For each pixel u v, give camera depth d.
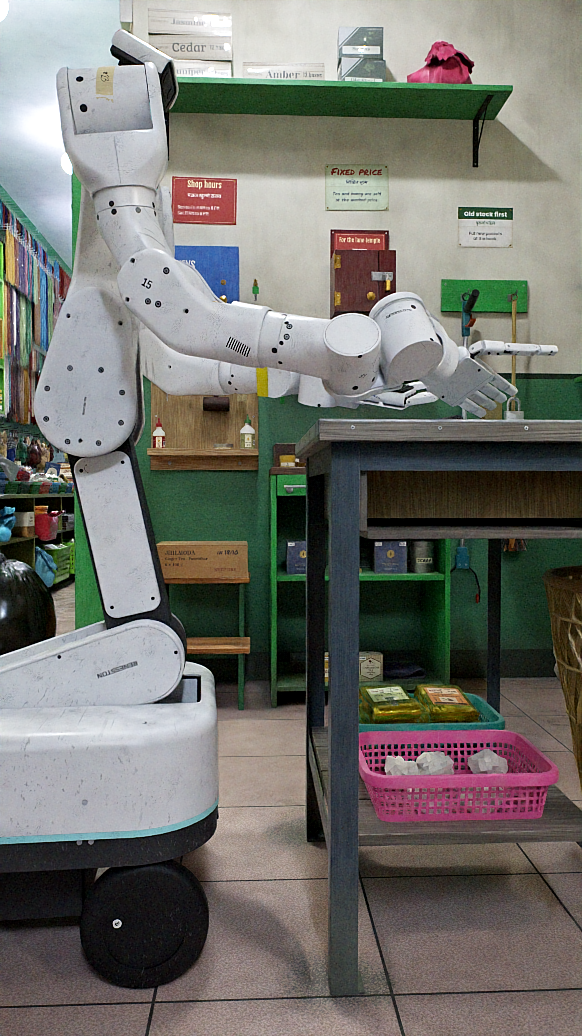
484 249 2.972
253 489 2.958
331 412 2.963
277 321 1.052
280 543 2.970
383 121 2.938
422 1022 1.064
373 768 1.347
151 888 1.128
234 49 2.902
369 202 2.942
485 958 1.210
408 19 2.930
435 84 2.724
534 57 2.958
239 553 2.721
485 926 1.298
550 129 2.970
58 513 5.479
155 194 1.115
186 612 2.961
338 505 1.098
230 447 2.873
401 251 2.957
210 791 1.187
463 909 1.351
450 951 1.228
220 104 2.836
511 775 1.154
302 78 2.751
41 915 1.225
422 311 1.063
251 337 1.049
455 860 1.530
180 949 1.131
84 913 1.116
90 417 1.224
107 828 1.099
